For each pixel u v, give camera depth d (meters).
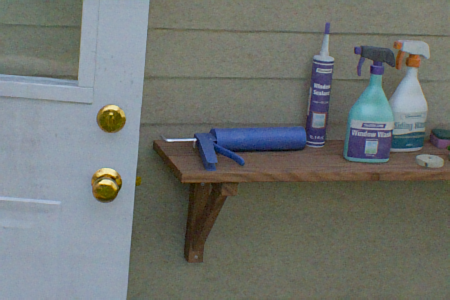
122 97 2.606
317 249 3.149
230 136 2.876
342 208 3.138
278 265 3.135
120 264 2.696
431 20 3.069
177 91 2.943
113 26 2.569
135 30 2.571
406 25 3.054
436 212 3.218
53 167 2.645
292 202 3.097
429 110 3.132
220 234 3.069
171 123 2.956
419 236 3.220
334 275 3.184
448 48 3.103
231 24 2.932
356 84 3.063
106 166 2.643
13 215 2.671
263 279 3.132
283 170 2.799
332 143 3.041
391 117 2.891
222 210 3.051
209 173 2.737
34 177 2.650
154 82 2.923
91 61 2.579
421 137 3.026
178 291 3.077
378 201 3.160
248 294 3.130
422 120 3.013
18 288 2.709
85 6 2.552
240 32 2.948
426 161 2.912
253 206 3.071
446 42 3.098
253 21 2.945
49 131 2.625
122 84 2.599
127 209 2.666
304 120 3.047
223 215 3.060
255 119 3.012
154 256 3.035
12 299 2.716
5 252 2.689
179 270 3.066
